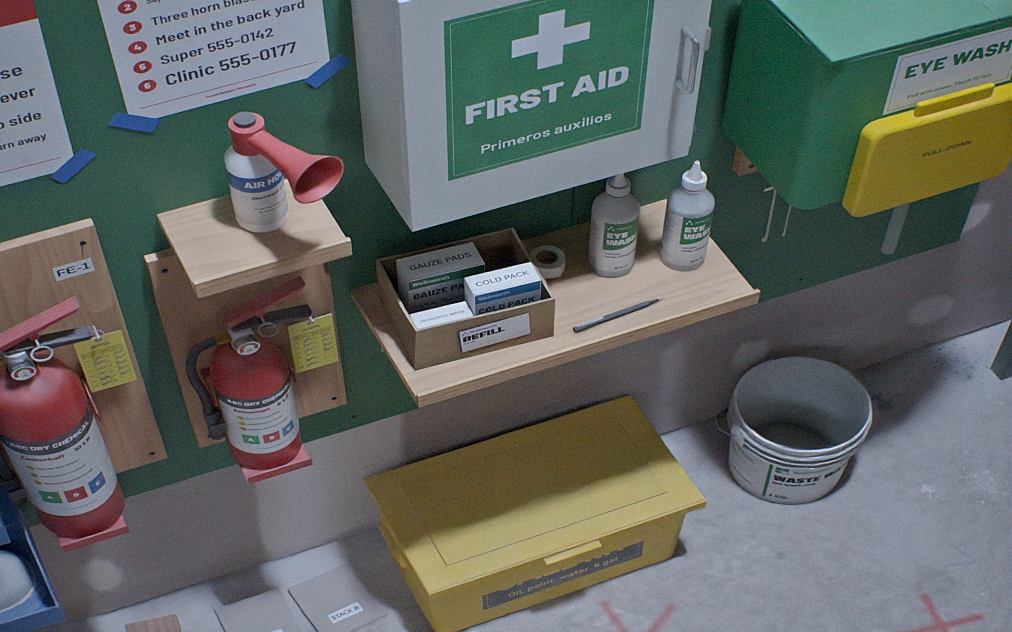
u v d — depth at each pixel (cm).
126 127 203.3
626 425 302.0
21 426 221.0
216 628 299.7
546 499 290.5
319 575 305.9
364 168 227.7
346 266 243.7
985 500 320.5
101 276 221.6
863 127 223.1
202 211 218.8
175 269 226.5
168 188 215.4
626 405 305.0
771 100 227.5
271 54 203.3
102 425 248.7
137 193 213.8
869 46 210.5
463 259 237.9
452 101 200.2
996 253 323.9
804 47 213.4
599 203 239.5
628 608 303.8
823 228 287.9
